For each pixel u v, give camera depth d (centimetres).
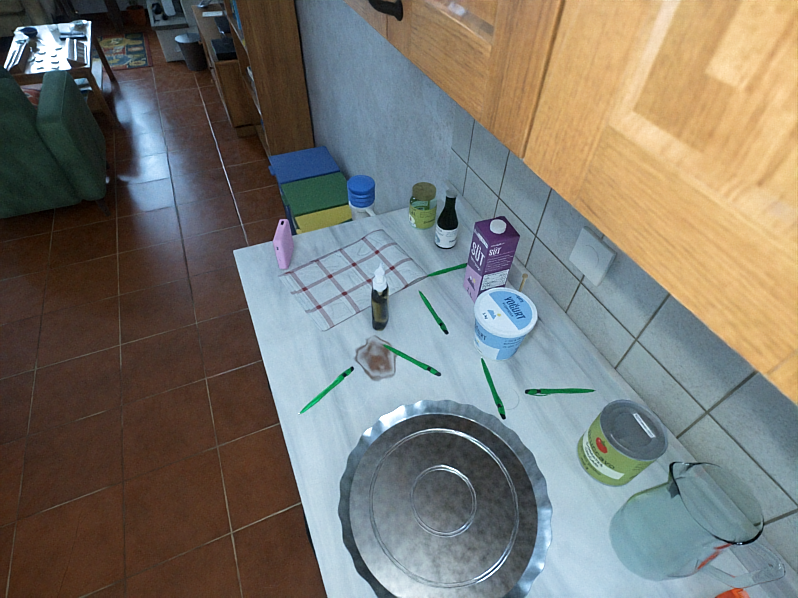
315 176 212.7
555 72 31.8
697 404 68.6
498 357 89.0
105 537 147.9
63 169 228.2
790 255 21.4
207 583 140.0
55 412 176.9
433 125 122.7
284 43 229.7
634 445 67.4
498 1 36.3
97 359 193.7
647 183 27.5
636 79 26.6
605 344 83.8
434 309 99.4
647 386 77.1
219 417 177.0
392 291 101.9
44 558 143.7
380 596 61.5
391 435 79.1
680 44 23.9
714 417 66.5
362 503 71.3
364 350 91.5
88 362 192.6
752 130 21.7
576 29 29.0
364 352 91.2
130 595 137.6
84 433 171.5
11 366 190.5
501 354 87.9
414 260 109.8
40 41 318.5
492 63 38.1
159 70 394.5
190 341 201.2
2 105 199.8
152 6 401.1
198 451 167.7
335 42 181.7
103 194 245.6
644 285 71.2
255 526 151.0
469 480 74.2
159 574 141.3
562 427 81.2
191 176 287.7
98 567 142.3
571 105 31.3
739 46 20.9
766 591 64.7
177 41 377.0
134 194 273.3
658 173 26.6
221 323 208.5
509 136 38.9
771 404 58.0
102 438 170.3
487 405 83.8
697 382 67.4
